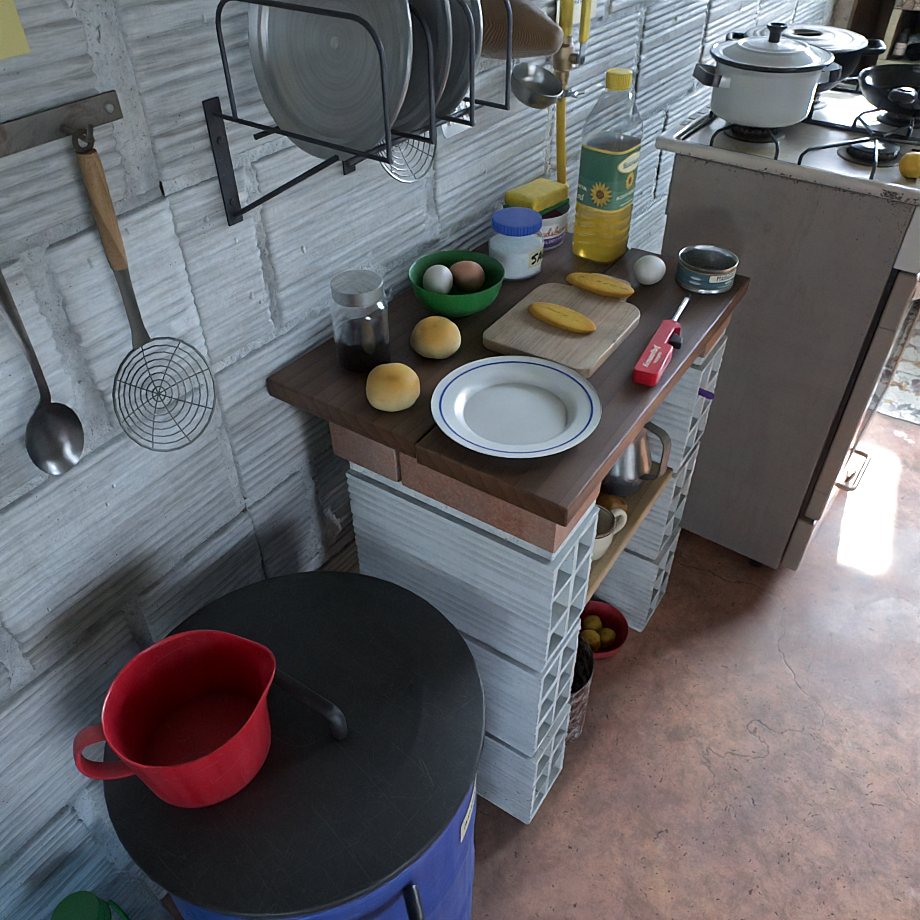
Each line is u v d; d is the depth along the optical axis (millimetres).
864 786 1369
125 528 894
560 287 1133
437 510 961
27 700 864
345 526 1293
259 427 1029
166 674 813
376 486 995
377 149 718
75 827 1005
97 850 1060
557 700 1223
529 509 838
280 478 1113
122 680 767
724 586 1714
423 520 983
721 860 1275
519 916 1214
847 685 1523
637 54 1497
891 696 1504
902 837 1302
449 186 1162
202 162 804
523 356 989
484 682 1122
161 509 934
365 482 1003
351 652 897
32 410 742
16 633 821
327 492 1211
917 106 1286
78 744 712
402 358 1023
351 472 1016
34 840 952
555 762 1312
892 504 1906
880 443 2085
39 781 921
